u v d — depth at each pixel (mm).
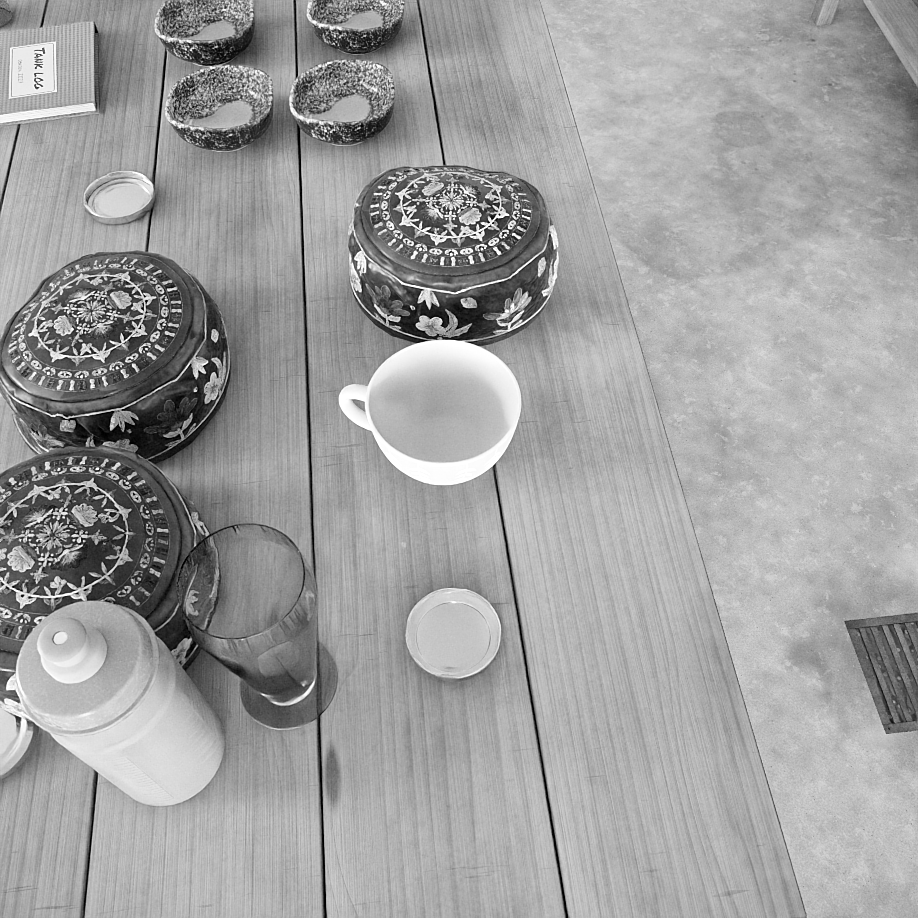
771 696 1518
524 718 632
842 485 1743
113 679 459
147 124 980
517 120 987
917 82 2120
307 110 970
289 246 881
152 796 570
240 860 582
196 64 1037
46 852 584
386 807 600
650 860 583
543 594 683
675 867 581
